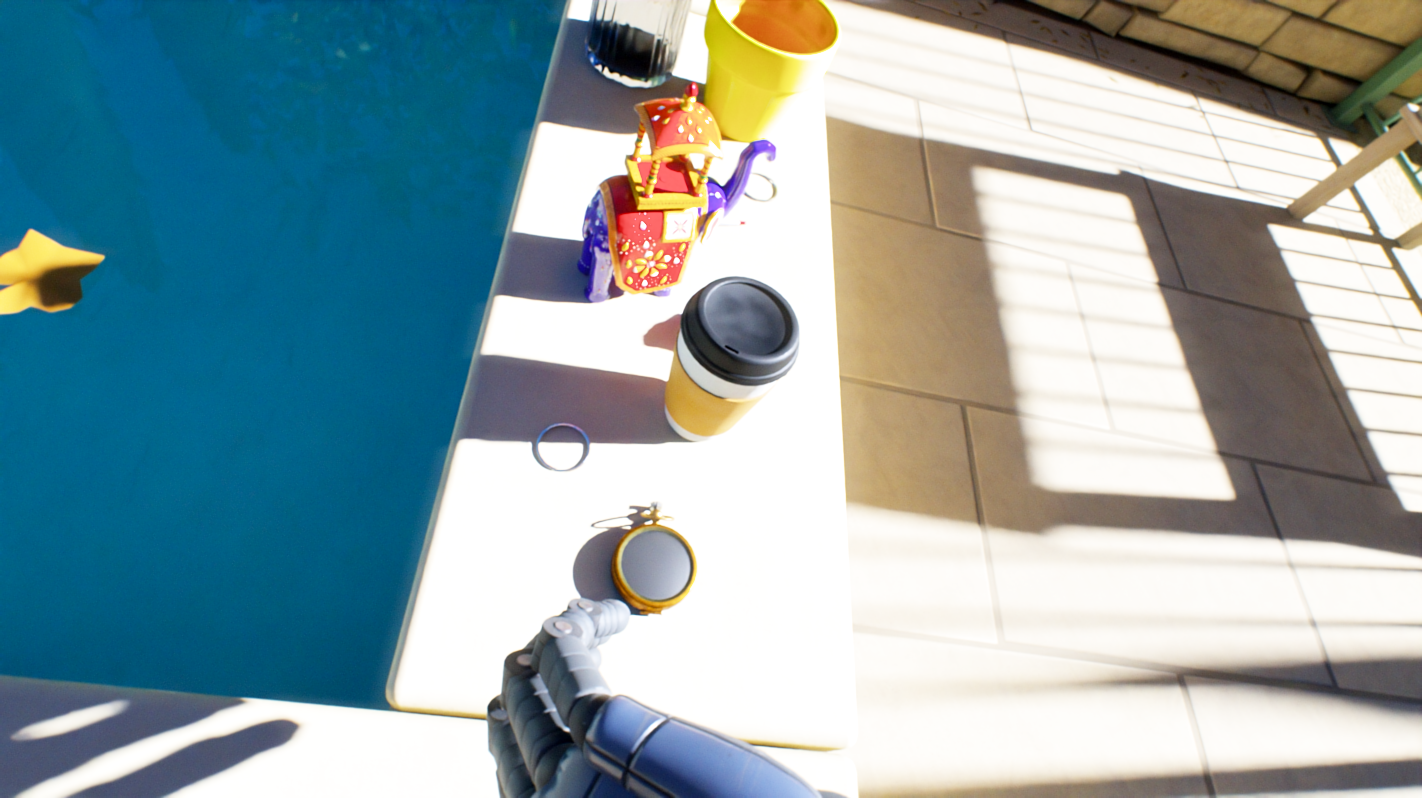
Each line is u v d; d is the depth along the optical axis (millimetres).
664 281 468
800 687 388
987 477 1153
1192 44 2044
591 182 531
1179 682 1059
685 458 438
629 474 423
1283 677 1109
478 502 392
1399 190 2038
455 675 348
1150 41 2046
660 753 178
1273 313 1583
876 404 1166
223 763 308
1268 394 1439
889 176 1470
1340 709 1108
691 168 426
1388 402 1529
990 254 1429
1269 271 1659
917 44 1749
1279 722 1068
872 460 1110
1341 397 1496
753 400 384
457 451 404
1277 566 1218
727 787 171
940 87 1682
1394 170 2093
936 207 1458
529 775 214
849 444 1114
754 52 509
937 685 959
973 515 1108
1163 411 1336
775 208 568
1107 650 1053
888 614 990
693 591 399
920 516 1082
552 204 511
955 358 1263
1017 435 1213
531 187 513
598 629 245
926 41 1767
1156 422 1317
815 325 518
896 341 1247
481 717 356
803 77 527
